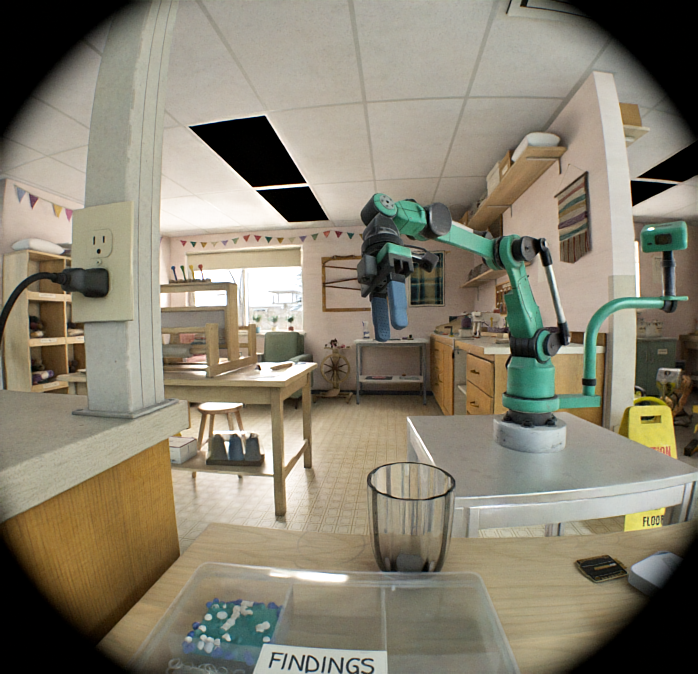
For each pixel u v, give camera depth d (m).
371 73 1.742
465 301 4.600
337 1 1.264
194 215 4.100
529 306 0.659
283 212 4.125
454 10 1.293
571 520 0.489
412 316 4.693
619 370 1.625
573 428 0.778
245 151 2.595
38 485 0.220
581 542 0.360
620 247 1.602
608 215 1.623
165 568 0.378
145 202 0.366
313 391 4.901
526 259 0.609
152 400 0.381
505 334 1.876
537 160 2.149
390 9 1.307
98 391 0.350
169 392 1.821
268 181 3.196
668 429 1.354
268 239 4.876
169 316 2.121
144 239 0.368
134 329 0.354
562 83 1.723
